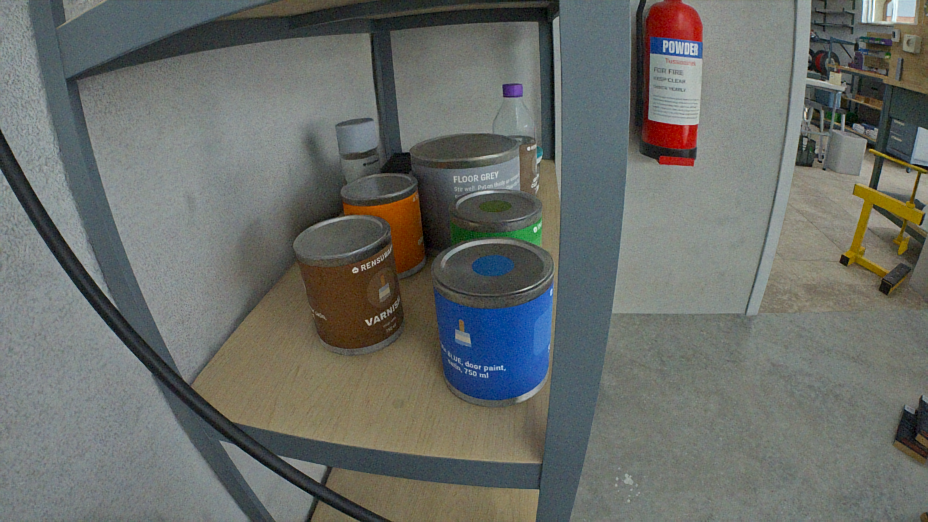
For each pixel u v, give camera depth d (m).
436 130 1.180
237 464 0.536
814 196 2.243
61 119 0.248
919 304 1.183
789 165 1.031
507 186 0.630
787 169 1.038
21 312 0.238
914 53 1.215
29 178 0.241
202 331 0.489
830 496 0.674
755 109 0.992
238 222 0.564
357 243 0.453
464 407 0.412
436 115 1.158
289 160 0.692
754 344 1.167
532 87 1.083
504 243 0.432
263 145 0.612
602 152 0.215
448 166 0.594
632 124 1.086
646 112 0.956
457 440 0.376
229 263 0.547
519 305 0.355
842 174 2.675
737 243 1.195
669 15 0.798
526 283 0.360
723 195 1.132
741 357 1.128
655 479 0.833
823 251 1.626
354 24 0.841
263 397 0.429
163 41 0.353
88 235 0.313
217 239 0.519
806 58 0.874
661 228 1.217
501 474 0.363
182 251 0.453
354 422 0.399
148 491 0.362
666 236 1.227
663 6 0.805
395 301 0.497
